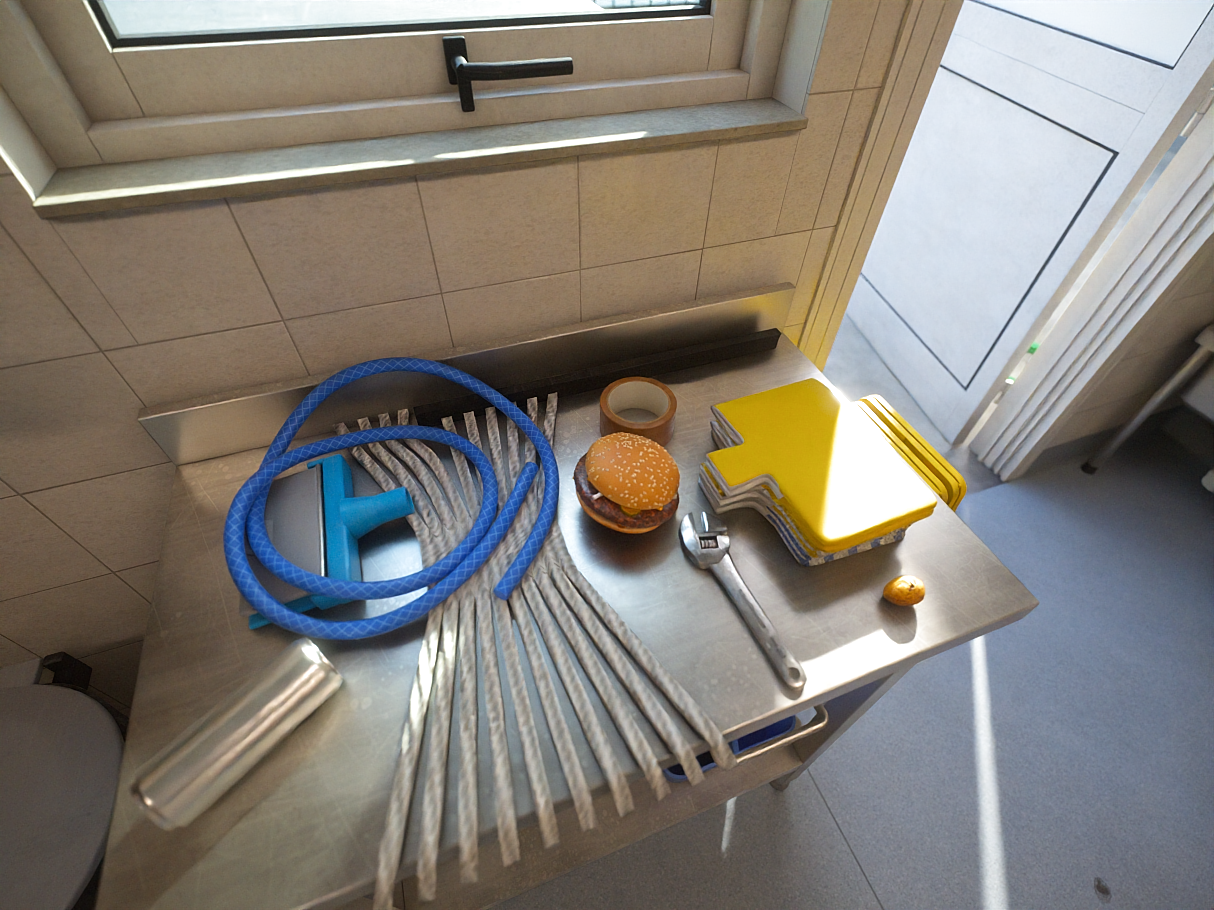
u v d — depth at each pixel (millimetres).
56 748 689
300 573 539
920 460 756
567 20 649
